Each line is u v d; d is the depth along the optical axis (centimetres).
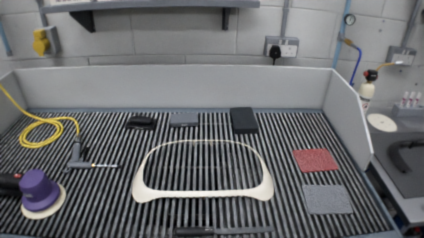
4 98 98.8
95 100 115.0
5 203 69.9
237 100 117.5
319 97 117.7
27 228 63.1
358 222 69.2
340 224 69.4
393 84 124.0
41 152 91.4
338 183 83.2
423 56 114.9
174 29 106.7
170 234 65.9
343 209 71.9
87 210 70.4
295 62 116.6
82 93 112.6
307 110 119.9
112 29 105.3
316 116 116.5
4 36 99.2
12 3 95.3
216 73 109.7
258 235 66.2
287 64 117.2
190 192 74.4
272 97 117.1
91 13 100.5
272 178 83.8
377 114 118.2
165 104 117.5
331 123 111.4
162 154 92.3
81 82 109.5
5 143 93.4
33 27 101.9
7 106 100.8
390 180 81.8
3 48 106.2
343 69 118.9
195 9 102.3
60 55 110.3
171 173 84.7
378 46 112.1
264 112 117.5
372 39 110.2
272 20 105.6
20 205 69.7
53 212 67.9
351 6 101.8
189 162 89.4
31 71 105.0
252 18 105.0
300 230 67.2
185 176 144.1
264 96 116.7
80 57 111.5
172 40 109.4
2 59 109.2
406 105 116.6
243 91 115.0
